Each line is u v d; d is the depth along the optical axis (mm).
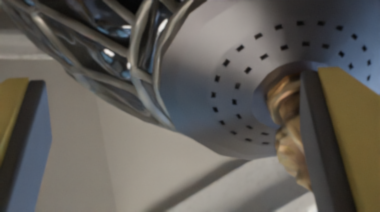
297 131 182
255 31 189
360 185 86
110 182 1146
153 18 198
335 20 191
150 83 207
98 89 244
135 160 1144
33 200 103
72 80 1273
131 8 200
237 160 1049
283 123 186
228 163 1054
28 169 101
